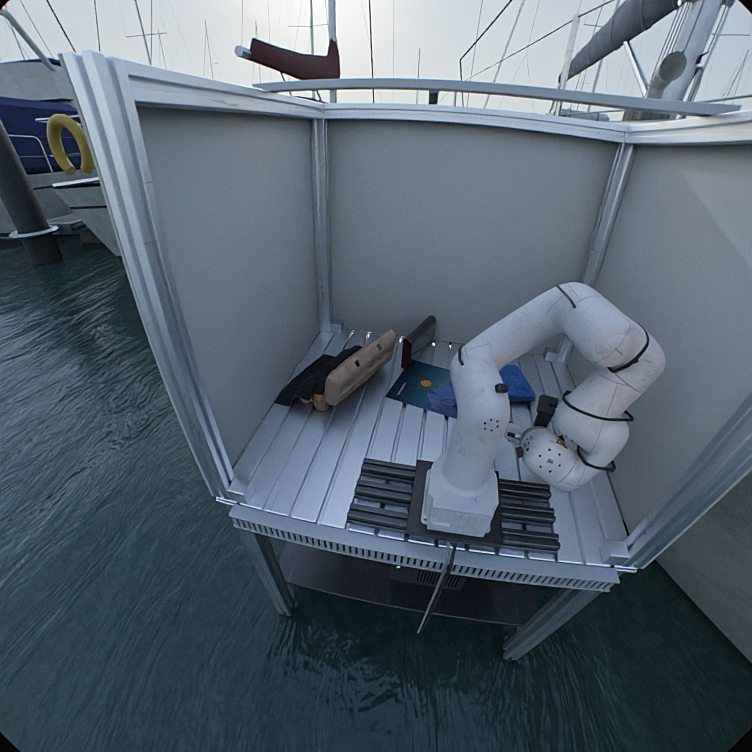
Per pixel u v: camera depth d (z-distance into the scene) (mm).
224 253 631
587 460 540
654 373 449
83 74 293
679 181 598
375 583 1065
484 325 1176
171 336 473
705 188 528
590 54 4236
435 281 1125
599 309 444
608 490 729
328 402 891
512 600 1011
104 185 356
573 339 480
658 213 665
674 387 576
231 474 694
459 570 627
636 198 757
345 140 930
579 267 997
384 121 883
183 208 498
